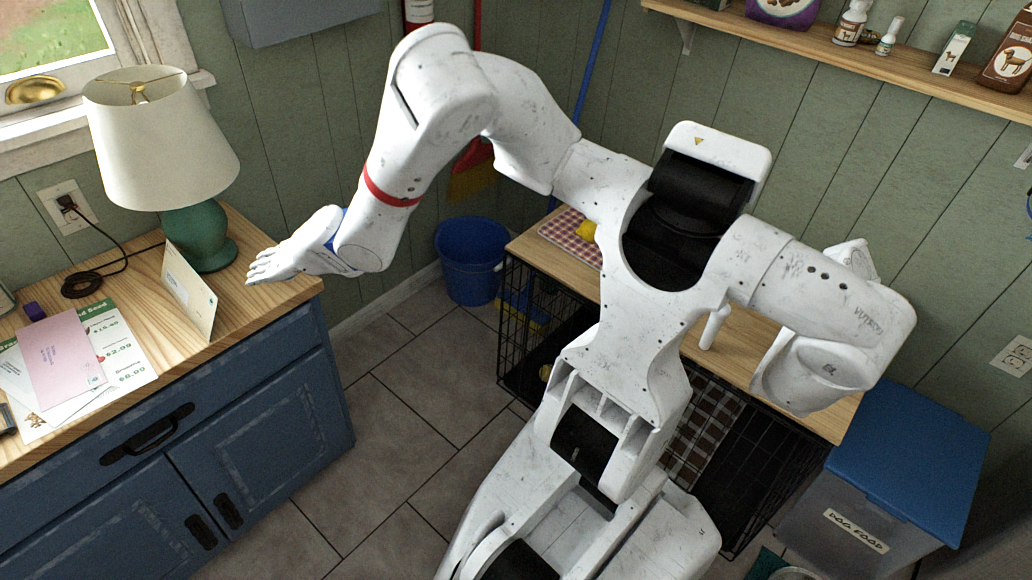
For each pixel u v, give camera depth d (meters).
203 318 1.133
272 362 1.301
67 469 1.036
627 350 0.834
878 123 1.366
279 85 1.448
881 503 1.321
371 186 0.683
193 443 1.240
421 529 1.661
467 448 1.854
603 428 0.957
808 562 1.643
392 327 2.210
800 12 1.246
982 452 1.425
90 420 1.010
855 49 1.220
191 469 1.276
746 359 1.330
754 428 1.943
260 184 1.550
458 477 1.781
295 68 1.458
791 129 1.507
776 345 0.913
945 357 1.541
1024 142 1.204
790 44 1.234
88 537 1.156
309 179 1.666
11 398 1.022
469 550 1.223
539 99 0.654
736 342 1.366
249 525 1.551
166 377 1.087
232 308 1.200
